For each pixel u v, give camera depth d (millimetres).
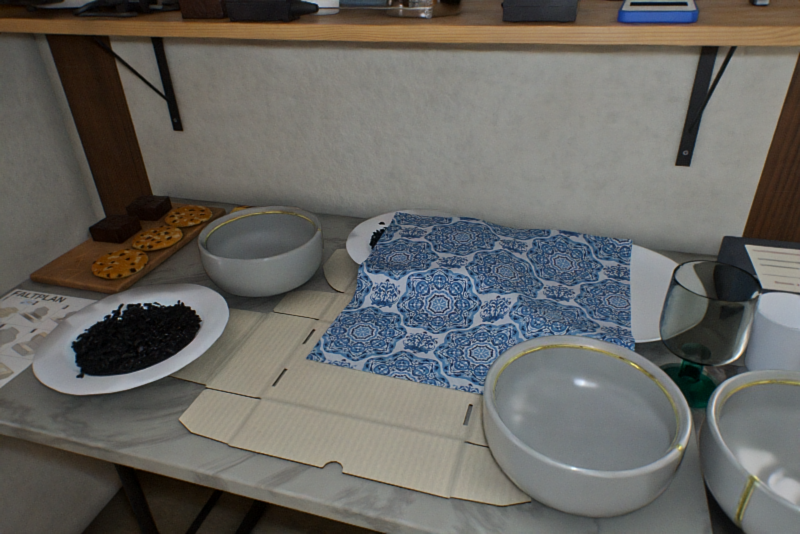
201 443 616
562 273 867
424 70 917
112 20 735
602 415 604
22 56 1092
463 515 530
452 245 894
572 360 625
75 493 1349
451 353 725
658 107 842
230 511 1418
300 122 1030
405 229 938
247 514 1386
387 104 964
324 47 948
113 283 882
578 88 862
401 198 1044
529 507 535
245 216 937
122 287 879
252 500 1443
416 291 812
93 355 699
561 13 594
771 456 559
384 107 968
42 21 765
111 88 1115
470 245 889
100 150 1201
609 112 865
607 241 912
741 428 573
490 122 927
